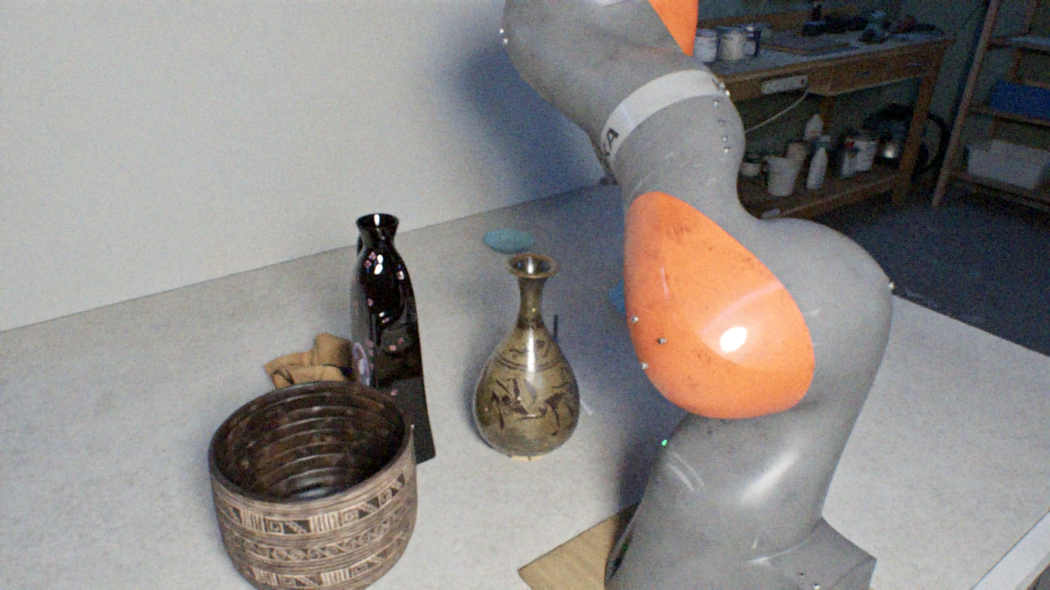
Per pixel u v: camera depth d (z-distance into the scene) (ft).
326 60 4.942
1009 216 13.570
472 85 5.701
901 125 14.336
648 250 2.128
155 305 4.715
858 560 2.307
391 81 5.282
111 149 4.371
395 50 5.210
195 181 4.730
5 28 3.858
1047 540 3.135
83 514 3.124
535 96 6.107
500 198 6.297
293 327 4.515
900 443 3.667
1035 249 12.260
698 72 2.407
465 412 3.807
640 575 2.577
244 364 4.148
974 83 12.799
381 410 2.959
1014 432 3.767
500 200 6.306
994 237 12.673
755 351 1.932
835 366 2.019
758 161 12.921
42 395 3.851
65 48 4.047
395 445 2.987
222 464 2.728
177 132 4.554
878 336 2.089
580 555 2.947
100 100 4.241
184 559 2.926
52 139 4.172
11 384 3.930
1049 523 3.223
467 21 5.465
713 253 2.016
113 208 4.500
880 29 11.829
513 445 3.291
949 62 14.533
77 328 4.446
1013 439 3.716
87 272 4.550
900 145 14.463
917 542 3.095
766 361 1.937
